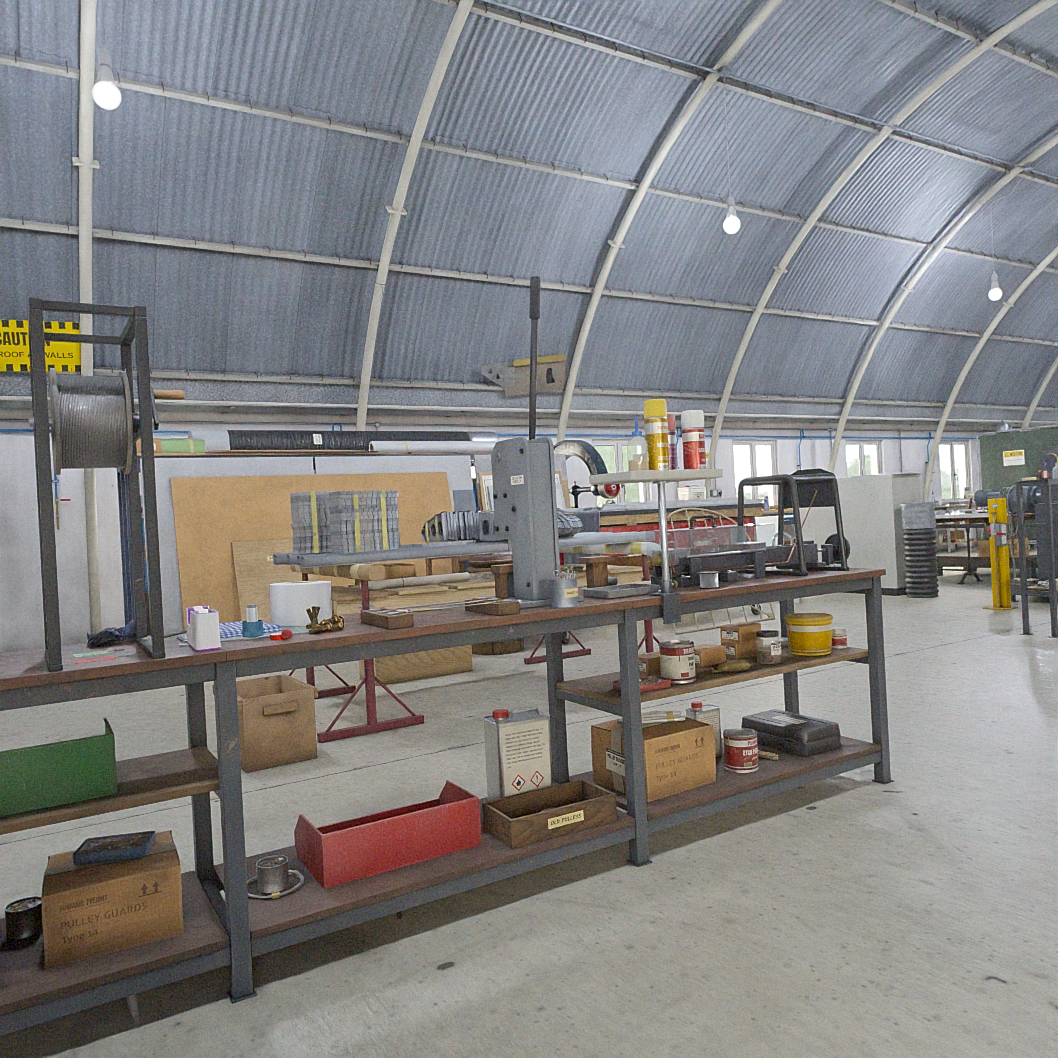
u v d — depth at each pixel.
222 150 6.594
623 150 7.998
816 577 2.722
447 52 6.407
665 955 1.857
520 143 7.537
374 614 2.043
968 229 10.928
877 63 7.934
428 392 8.781
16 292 6.602
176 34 5.853
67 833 2.824
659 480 2.375
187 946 1.737
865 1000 1.653
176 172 6.577
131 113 6.133
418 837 2.102
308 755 3.554
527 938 1.963
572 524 4.633
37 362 1.606
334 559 3.974
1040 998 1.629
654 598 2.368
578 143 7.744
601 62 7.097
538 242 8.405
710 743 2.589
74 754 1.714
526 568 2.320
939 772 2.976
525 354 9.180
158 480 6.281
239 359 7.713
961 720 3.637
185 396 7.582
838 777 2.980
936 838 2.409
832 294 10.855
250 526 6.516
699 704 2.833
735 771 2.675
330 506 4.183
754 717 3.016
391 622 1.970
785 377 11.376
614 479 2.313
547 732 2.451
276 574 6.483
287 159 6.839
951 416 13.670
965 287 11.934
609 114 7.587
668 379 10.357
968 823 2.506
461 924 2.048
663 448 2.352
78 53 5.738
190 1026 1.684
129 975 1.665
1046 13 7.646
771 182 9.013
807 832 2.502
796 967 1.782
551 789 2.397
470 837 2.177
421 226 7.761
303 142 6.789
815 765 2.714
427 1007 1.707
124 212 6.609
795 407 11.707
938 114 8.851
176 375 7.417
